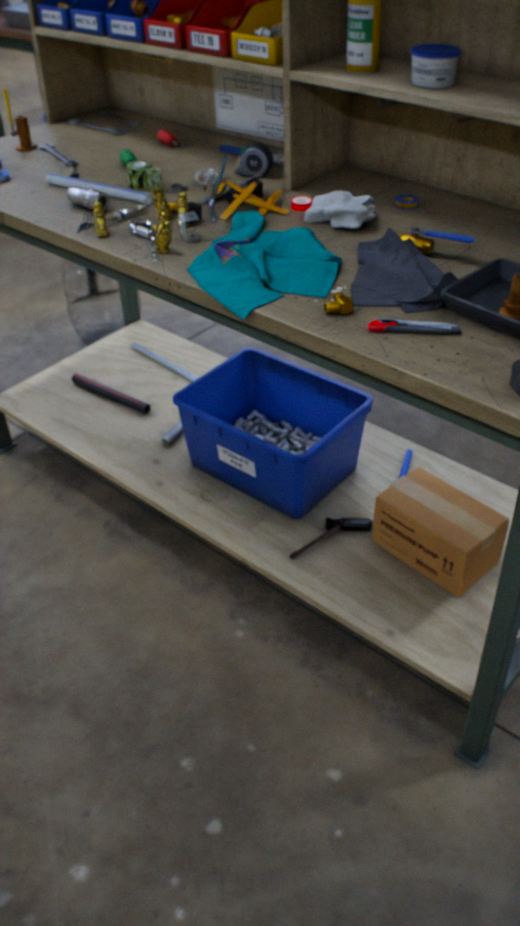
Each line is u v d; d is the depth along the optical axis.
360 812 1.659
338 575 1.899
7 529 2.345
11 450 2.631
